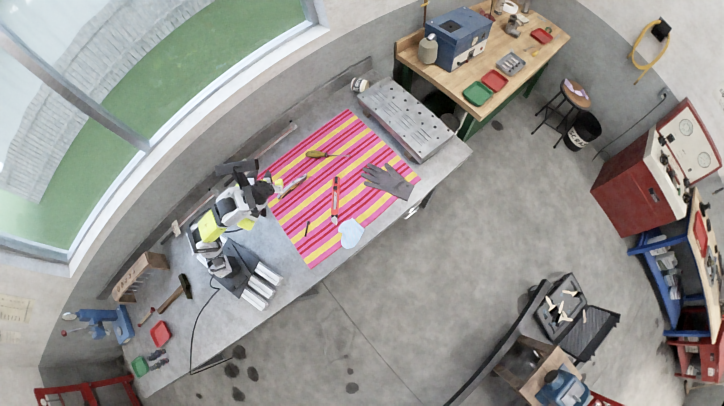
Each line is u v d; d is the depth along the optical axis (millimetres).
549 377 857
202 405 1592
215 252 706
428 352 1548
